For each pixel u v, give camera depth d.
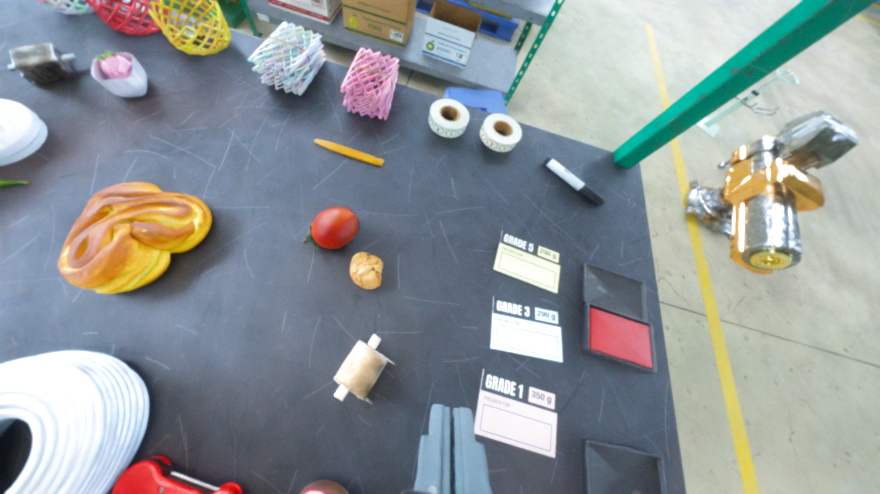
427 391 0.327
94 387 0.241
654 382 0.376
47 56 0.393
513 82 1.568
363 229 0.397
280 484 0.273
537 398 0.341
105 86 0.392
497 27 2.108
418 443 0.305
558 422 0.336
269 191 0.396
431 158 0.469
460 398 0.329
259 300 0.337
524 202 0.464
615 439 0.339
